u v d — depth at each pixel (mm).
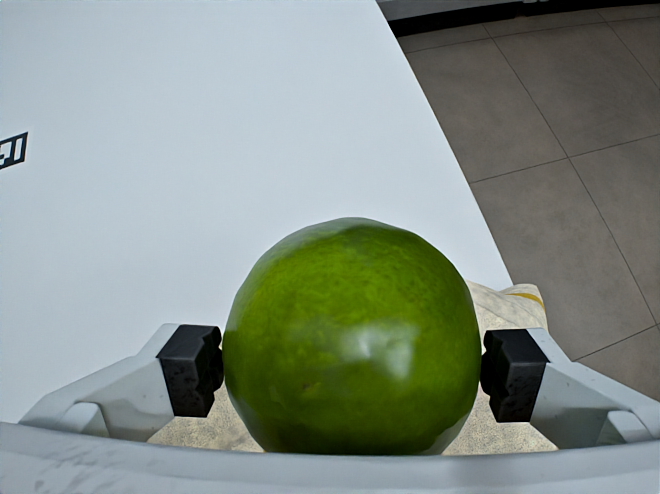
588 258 1093
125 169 394
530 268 1085
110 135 411
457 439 218
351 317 73
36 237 366
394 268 80
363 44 455
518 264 1090
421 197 375
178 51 458
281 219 368
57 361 320
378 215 368
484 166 1214
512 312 255
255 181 385
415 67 1376
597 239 1115
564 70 1375
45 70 457
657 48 1438
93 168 395
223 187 383
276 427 77
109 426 73
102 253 358
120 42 470
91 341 327
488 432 225
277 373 75
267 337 78
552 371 78
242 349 82
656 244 1105
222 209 374
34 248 361
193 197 379
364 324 73
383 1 1204
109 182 388
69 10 504
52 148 408
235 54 453
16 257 358
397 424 71
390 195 376
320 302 76
